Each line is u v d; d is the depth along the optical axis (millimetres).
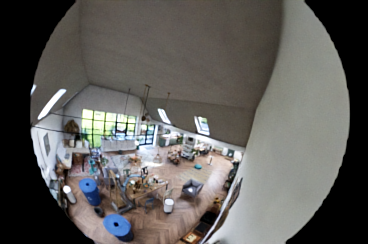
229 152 9798
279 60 445
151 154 6979
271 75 760
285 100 390
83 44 474
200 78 1470
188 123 5556
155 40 679
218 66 981
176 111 5446
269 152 527
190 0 274
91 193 1171
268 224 98
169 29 537
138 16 376
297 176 127
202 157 8586
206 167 6707
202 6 308
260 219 166
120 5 230
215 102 3322
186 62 1044
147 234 1085
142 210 2036
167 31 560
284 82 401
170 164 6229
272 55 495
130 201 2125
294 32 136
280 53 394
